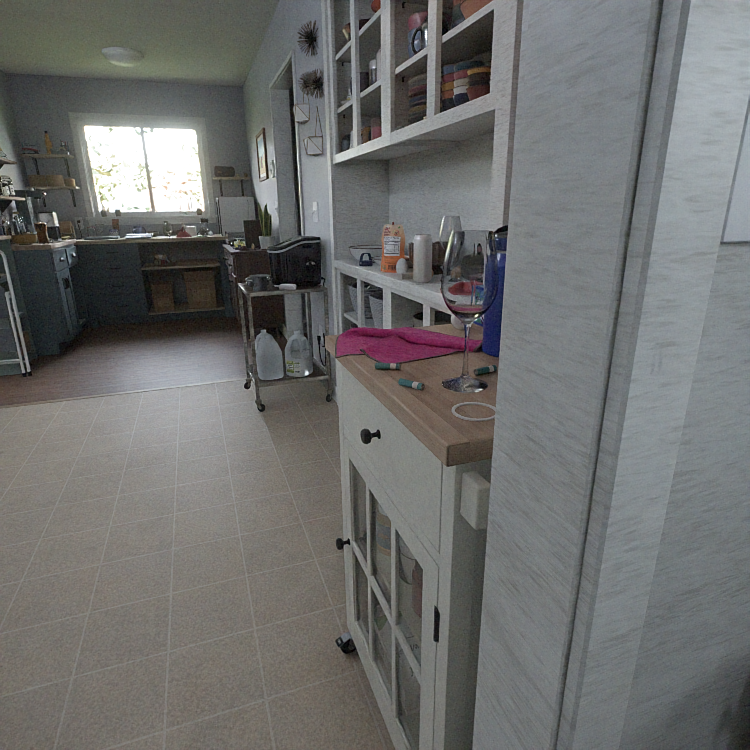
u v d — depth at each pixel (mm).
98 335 4893
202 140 5553
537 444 420
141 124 5375
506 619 504
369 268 2276
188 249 5850
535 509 434
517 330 428
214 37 3968
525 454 438
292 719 1159
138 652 1343
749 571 481
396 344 962
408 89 1830
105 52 4200
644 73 285
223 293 5564
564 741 443
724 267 351
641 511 373
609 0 300
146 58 4474
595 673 416
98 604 1511
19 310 3984
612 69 304
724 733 566
